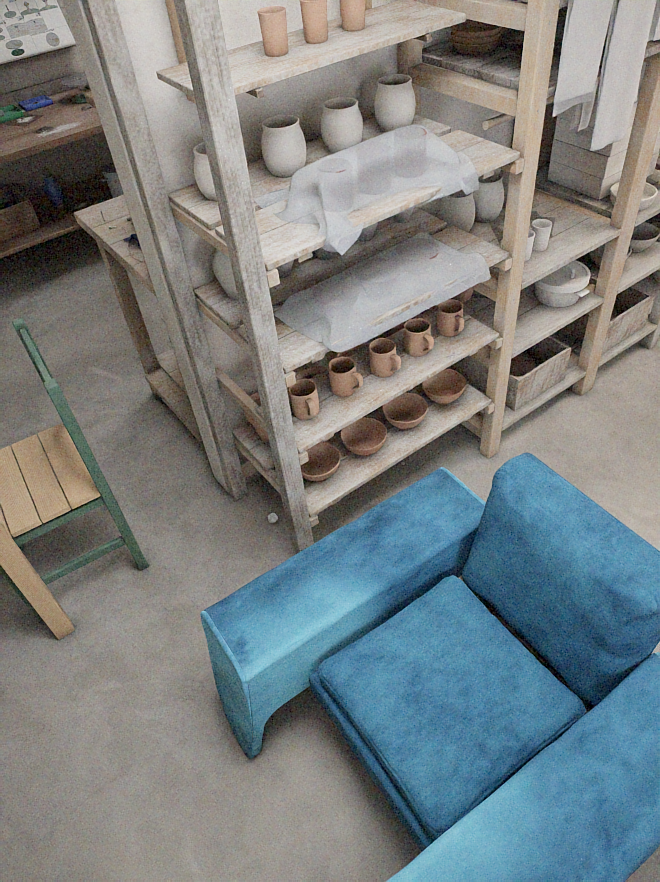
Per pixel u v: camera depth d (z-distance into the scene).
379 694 1.603
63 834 1.805
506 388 2.417
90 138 4.095
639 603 1.379
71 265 4.026
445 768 1.476
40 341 3.480
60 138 3.331
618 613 1.422
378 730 1.558
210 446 2.474
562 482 1.608
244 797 1.833
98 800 1.859
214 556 2.416
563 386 2.699
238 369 2.294
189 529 2.514
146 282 2.103
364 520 1.874
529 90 1.678
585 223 2.346
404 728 1.545
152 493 2.658
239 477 2.529
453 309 2.222
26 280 3.942
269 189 1.745
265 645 1.626
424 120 1.994
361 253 2.059
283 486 1.959
